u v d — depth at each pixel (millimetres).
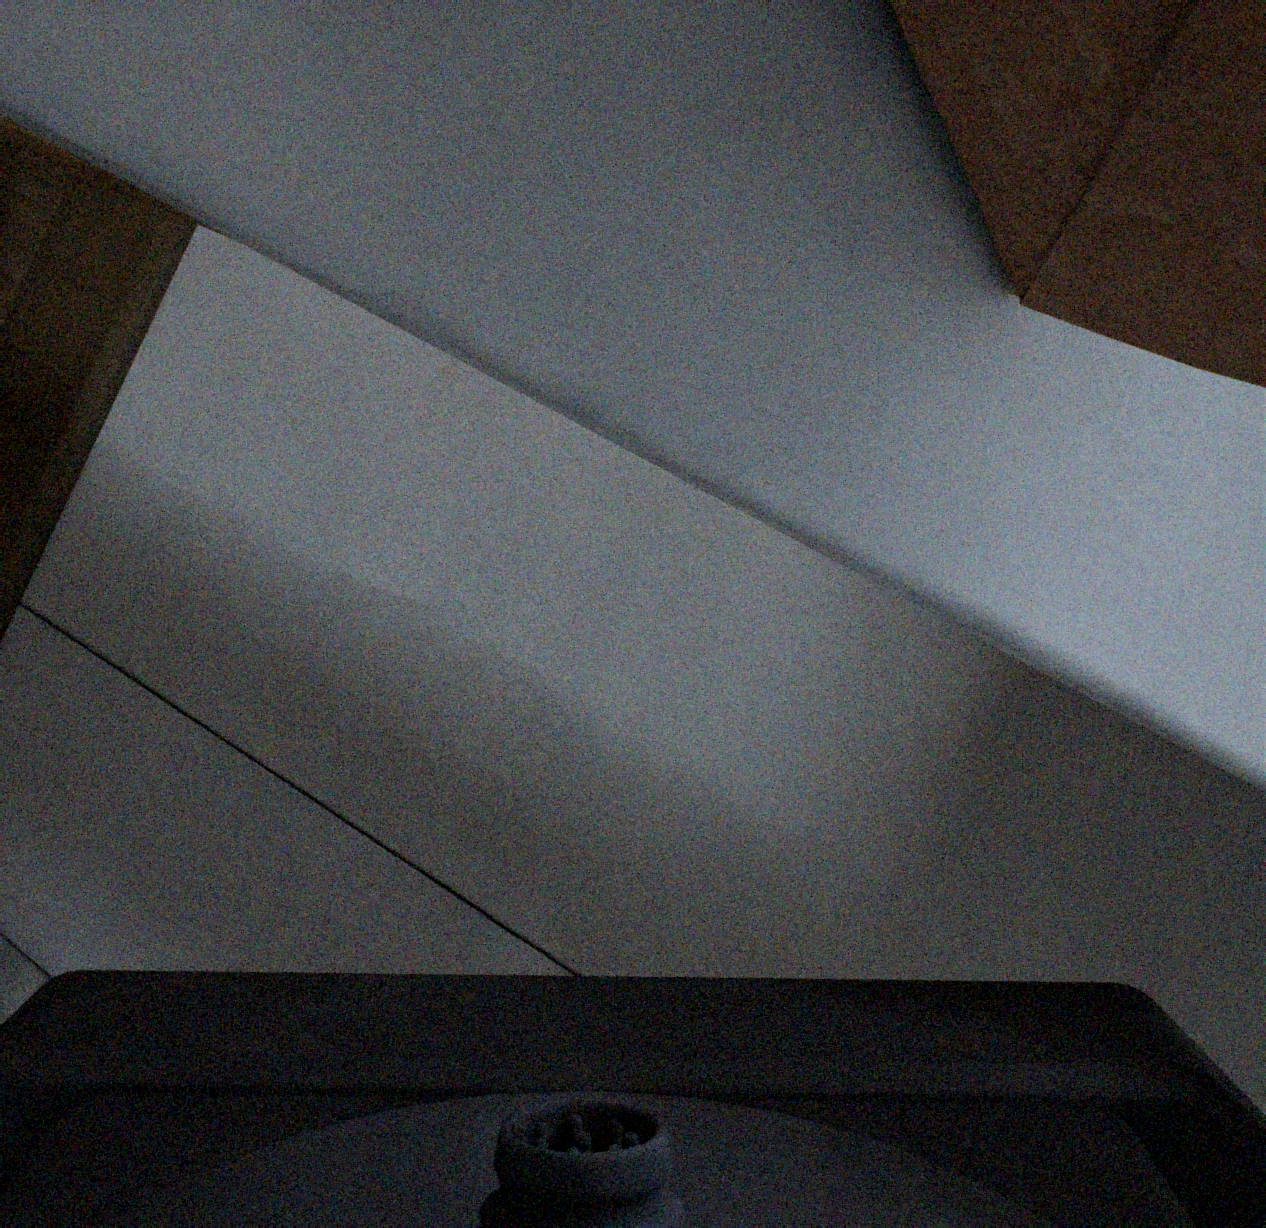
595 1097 114
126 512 1003
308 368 956
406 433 911
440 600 877
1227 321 299
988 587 362
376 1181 105
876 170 309
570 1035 179
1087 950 682
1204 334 306
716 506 809
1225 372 311
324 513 928
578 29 265
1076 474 368
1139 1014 187
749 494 316
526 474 867
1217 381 387
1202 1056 187
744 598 791
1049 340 350
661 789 791
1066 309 327
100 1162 158
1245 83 250
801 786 757
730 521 803
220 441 978
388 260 258
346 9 242
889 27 301
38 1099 172
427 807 853
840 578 769
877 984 194
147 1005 185
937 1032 181
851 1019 184
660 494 825
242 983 192
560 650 834
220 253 1011
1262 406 400
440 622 874
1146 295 307
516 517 864
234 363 986
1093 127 283
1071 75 276
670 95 278
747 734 775
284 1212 105
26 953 966
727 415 306
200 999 187
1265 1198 173
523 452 871
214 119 236
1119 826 686
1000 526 358
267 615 932
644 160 279
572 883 803
